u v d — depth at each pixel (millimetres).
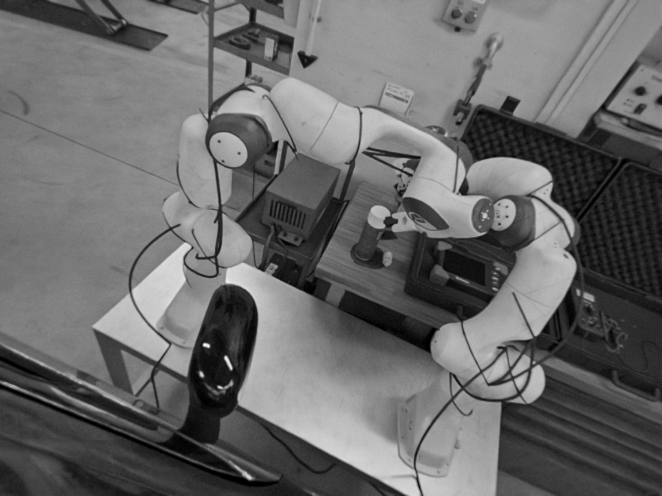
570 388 1248
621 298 1411
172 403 1646
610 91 1148
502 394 851
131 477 568
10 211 2131
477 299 1230
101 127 2832
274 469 816
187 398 1674
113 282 1978
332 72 1402
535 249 784
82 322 1797
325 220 1588
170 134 2973
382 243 1358
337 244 1300
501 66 1222
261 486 747
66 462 525
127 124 2931
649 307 1397
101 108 2994
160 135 2934
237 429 1636
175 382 1709
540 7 1101
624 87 1141
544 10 1103
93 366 1675
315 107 673
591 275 1394
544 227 786
